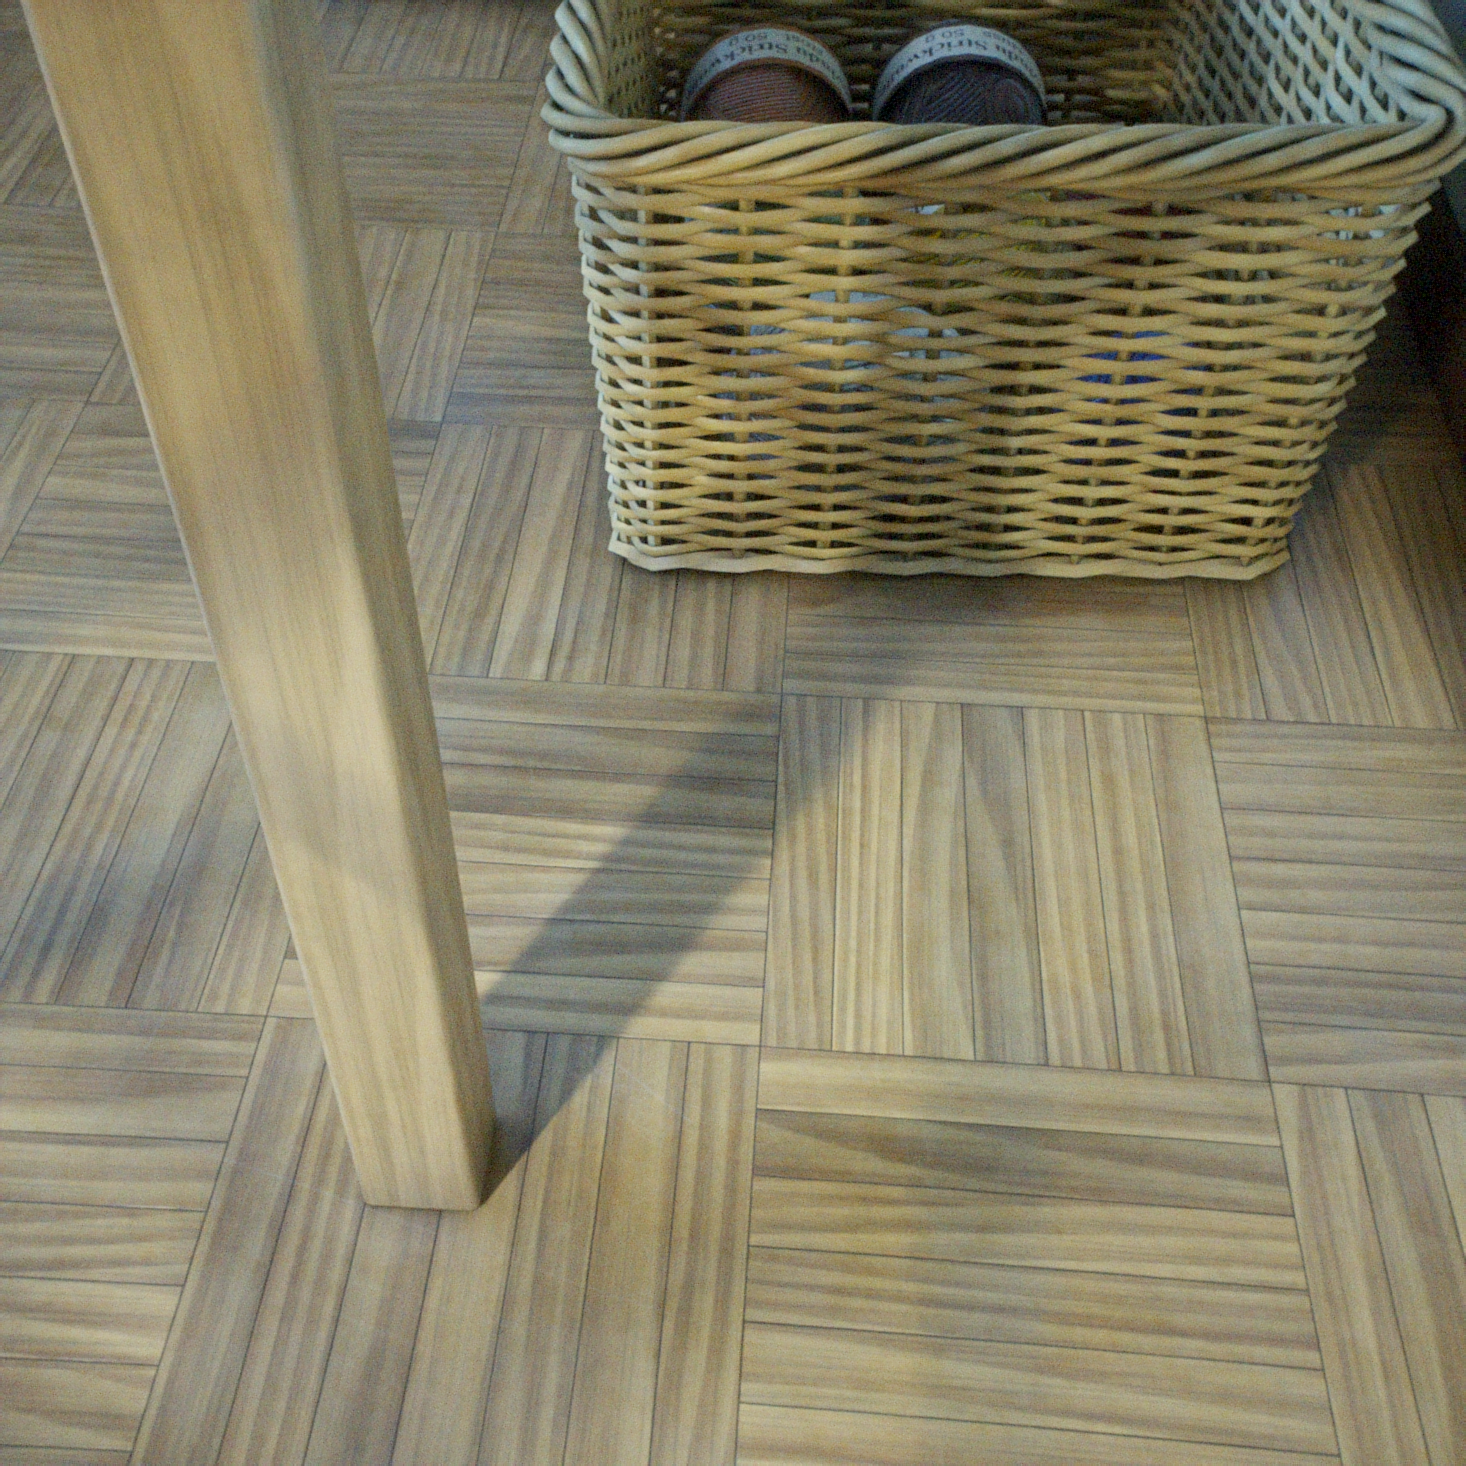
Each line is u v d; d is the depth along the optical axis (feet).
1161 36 3.003
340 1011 1.473
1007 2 2.990
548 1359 1.617
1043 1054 1.845
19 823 2.055
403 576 1.224
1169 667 2.247
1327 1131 1.787
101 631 2.279
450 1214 1.715
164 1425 1.578
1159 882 2.005
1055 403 2.147
